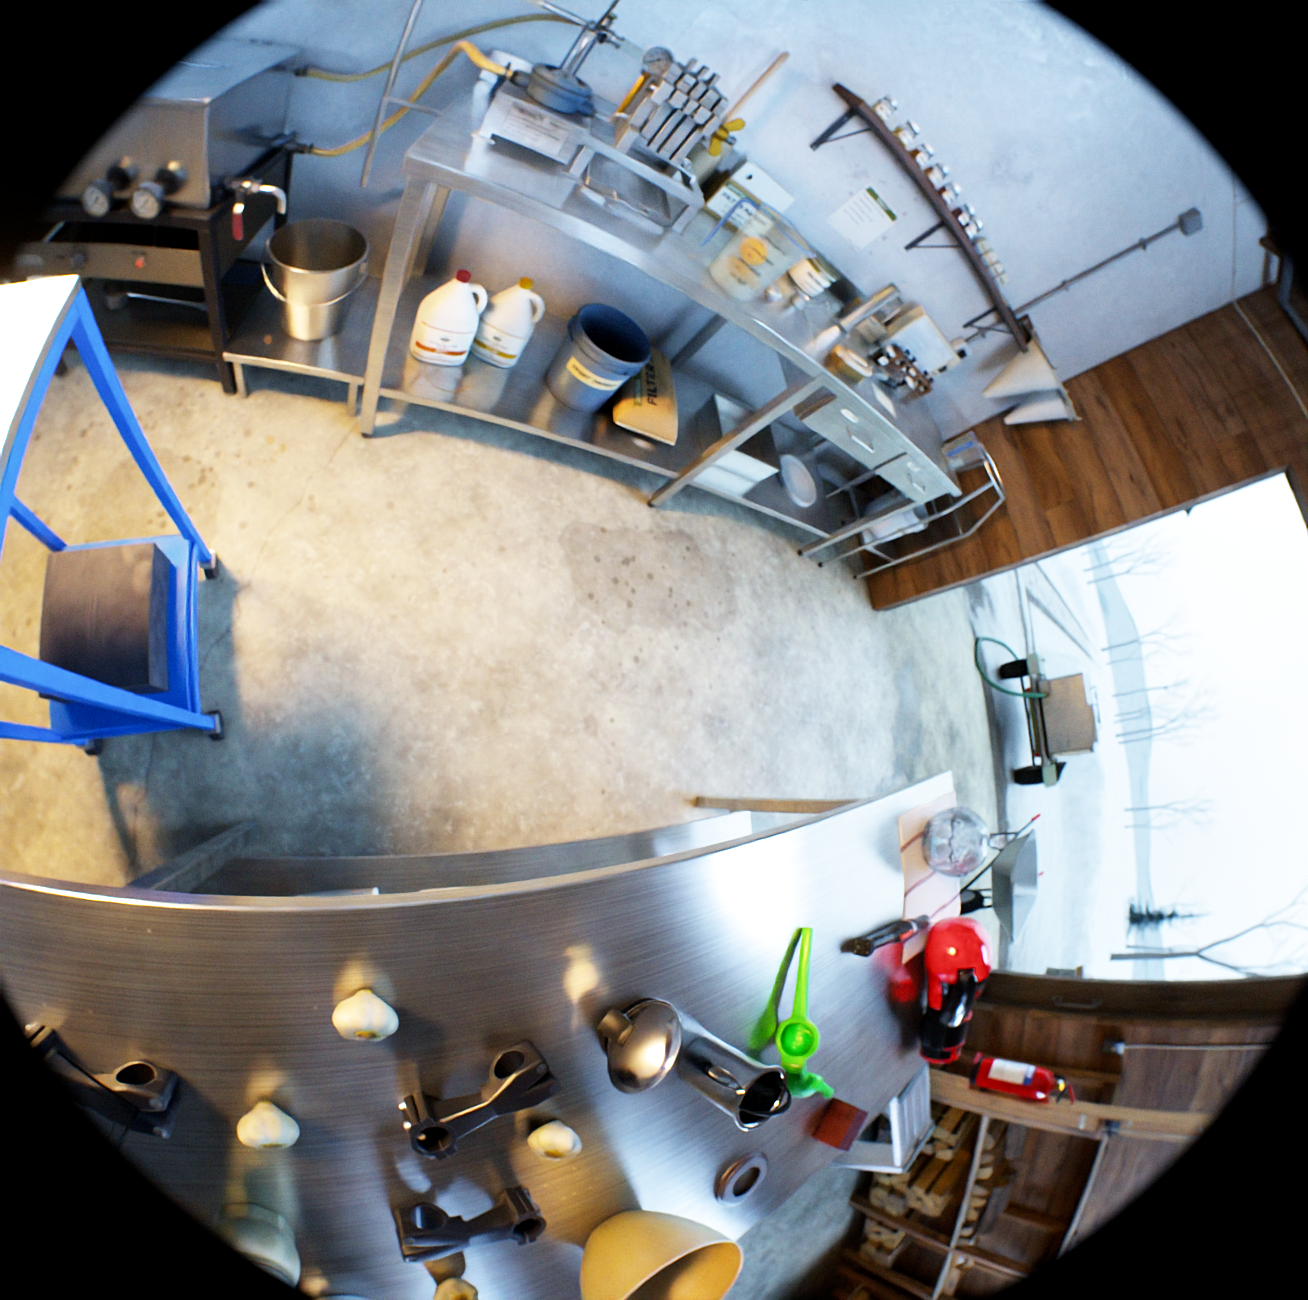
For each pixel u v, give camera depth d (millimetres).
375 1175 191
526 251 1192
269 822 811
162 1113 109
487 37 511
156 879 317
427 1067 259
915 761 2553
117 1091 92
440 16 428
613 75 660
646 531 1704
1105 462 1495
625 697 1474
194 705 642
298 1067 203
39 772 471
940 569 2268
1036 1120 925
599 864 1050
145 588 542
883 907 653
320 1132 186
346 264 862
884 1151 762
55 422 561
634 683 1507
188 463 828
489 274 1257
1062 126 549
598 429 1400
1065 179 711
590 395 1302
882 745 2342
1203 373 1011
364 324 1015
